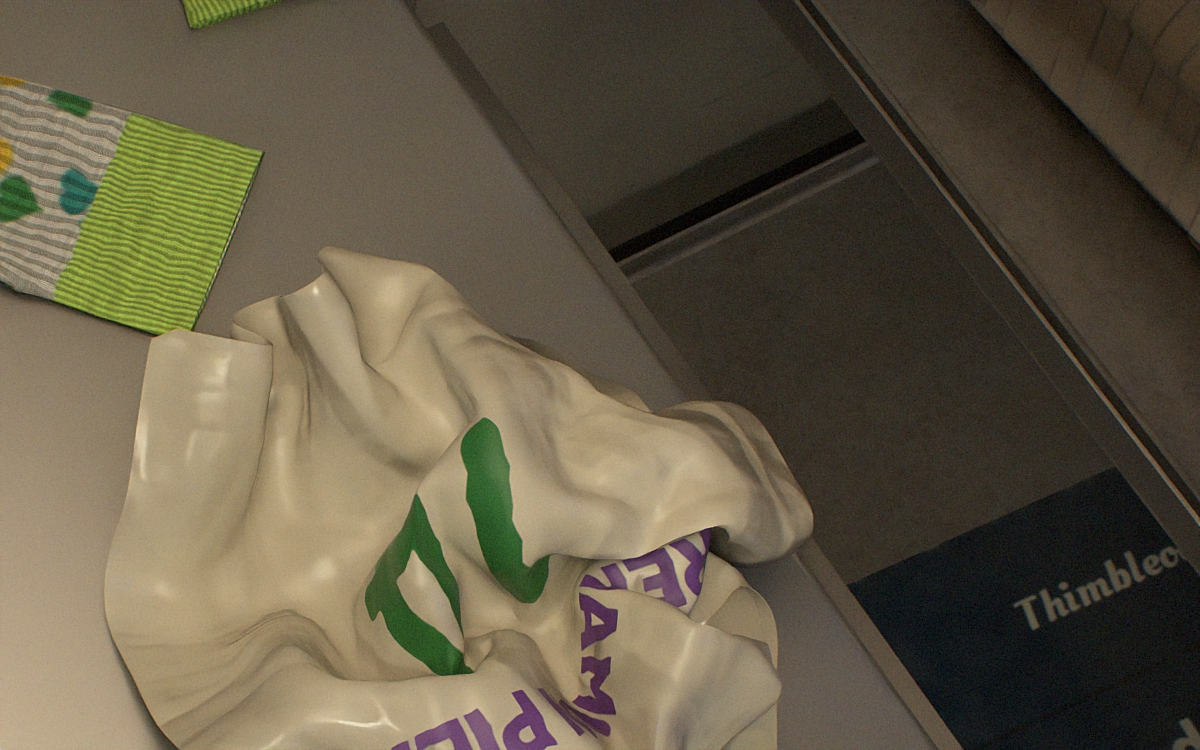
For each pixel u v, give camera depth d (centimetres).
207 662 96.5
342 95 107.6
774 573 100.1
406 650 94.6
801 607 99.6
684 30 181.8
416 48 108.5
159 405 96.7
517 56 174.4
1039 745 164.2
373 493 98.3
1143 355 110.4
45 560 99.6
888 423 183.8
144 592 98.2
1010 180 113.4
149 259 104.0
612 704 93.6
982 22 116.4
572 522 92.8
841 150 204.8
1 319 103.4
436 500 93.2
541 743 90.5
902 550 180.2
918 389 184.8
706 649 91.7
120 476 101.0
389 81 107.9
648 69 183.3
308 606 98.8
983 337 186.5
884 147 113.5
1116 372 110.1
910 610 167.4
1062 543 169.3
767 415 183.8
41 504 100.5
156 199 105.0
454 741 90.0
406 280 97.5
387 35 108.7
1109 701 165.3
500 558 93.4
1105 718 164.9
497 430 92.6
